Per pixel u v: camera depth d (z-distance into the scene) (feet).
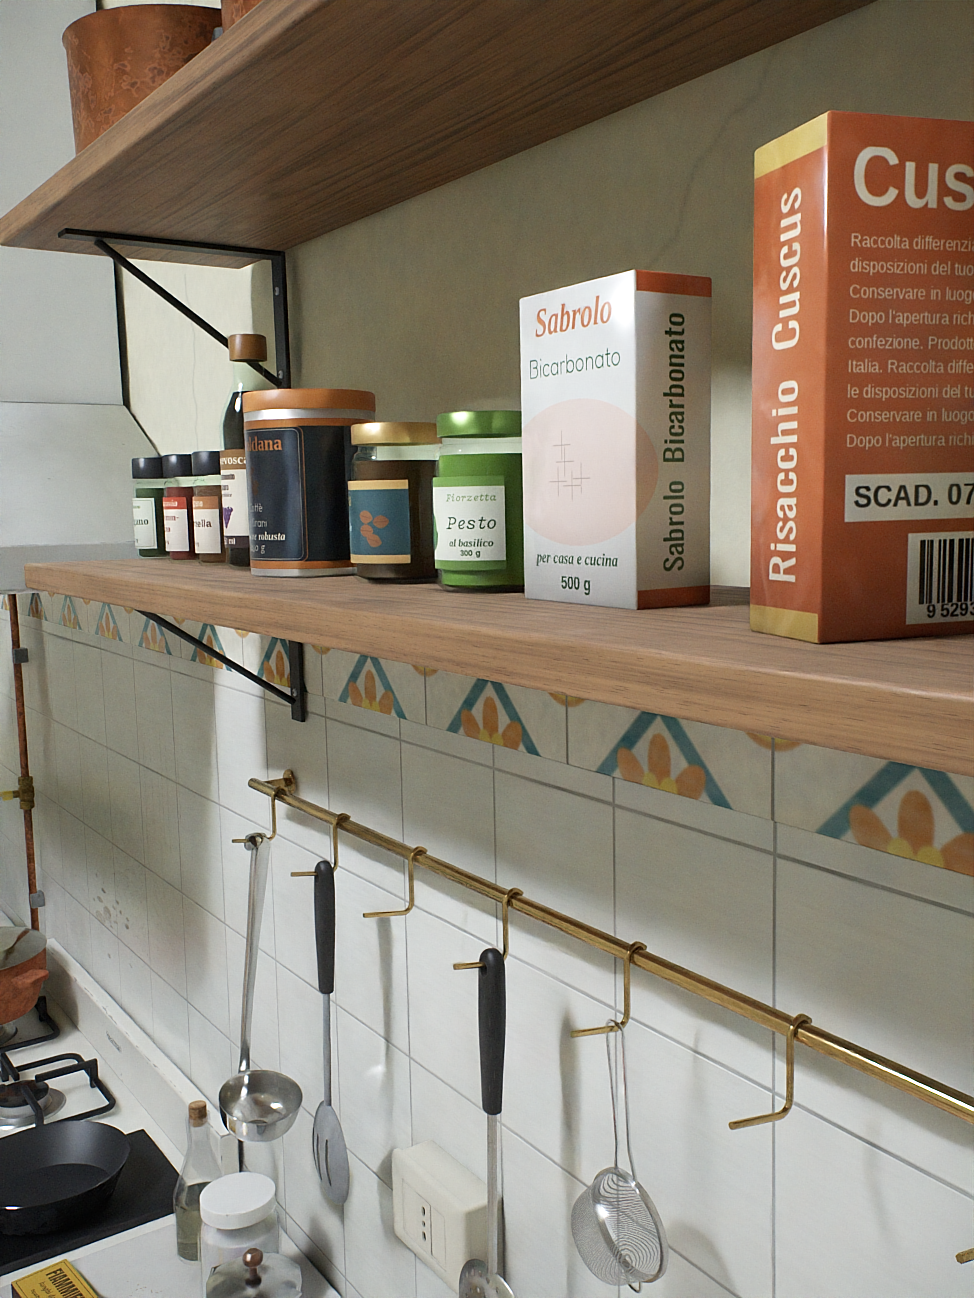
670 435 1.957
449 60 2.255
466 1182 3.441
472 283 3.160
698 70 2.339
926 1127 2.178
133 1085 5.875
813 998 2.368
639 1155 2.861
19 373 5.159
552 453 2.099
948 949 2.104
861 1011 2.274
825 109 2.199
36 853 7.534
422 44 2.174
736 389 2.432
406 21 2.070
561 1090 3.100
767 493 1.562
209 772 4.968
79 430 5.092
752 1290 2.587
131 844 5.922
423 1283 3.810
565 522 2.086
